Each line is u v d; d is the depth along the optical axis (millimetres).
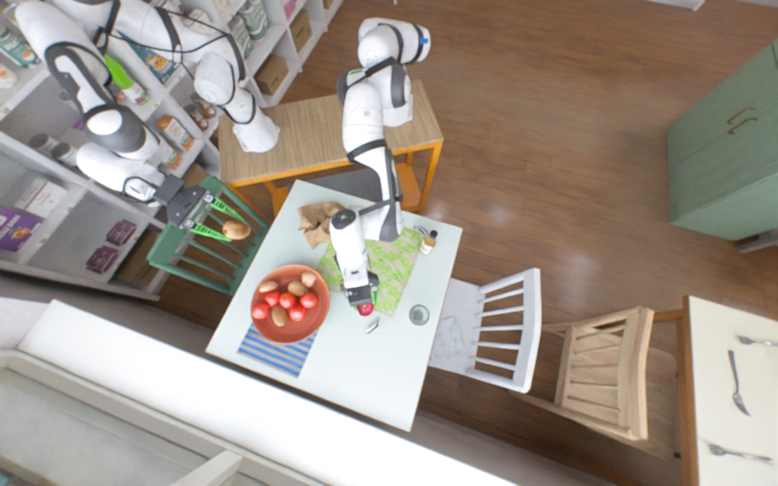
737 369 924
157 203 709
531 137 2212
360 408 890
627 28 2680
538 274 909
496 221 1947
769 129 1477
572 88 2400
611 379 1176
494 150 2168
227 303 1754
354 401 898
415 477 803
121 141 601
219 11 1571
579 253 1858
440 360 1205
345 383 917
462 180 2071
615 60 2521
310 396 1023
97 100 590
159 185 690
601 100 2348
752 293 1754
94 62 647
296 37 2370
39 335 952
